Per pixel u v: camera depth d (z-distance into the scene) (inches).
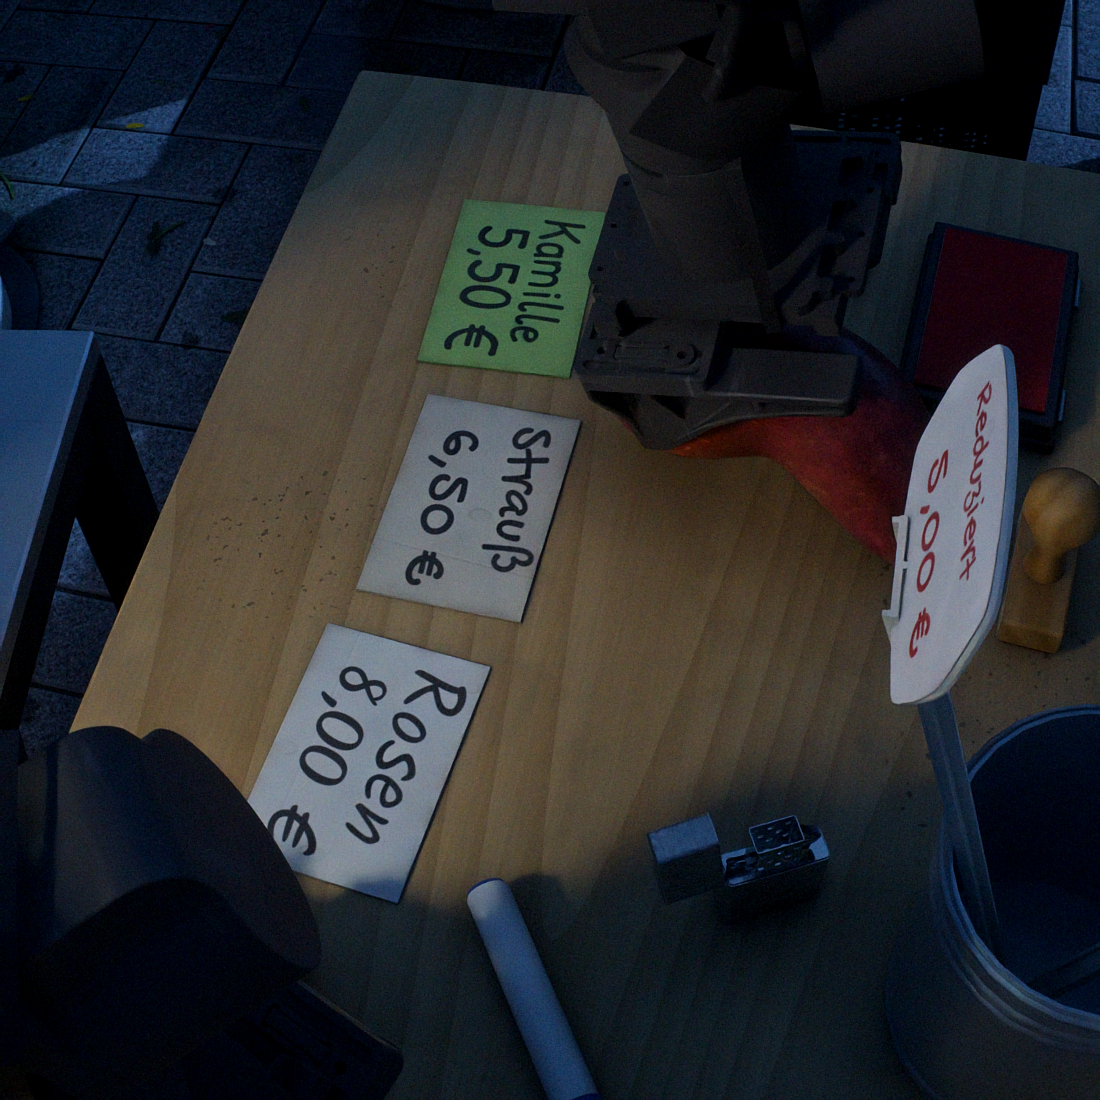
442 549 27.60
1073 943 23.11
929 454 15.21
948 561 13.88
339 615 27.02
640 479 28.32
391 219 32.08
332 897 24.25
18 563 29.95
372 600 27.15
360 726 25.79
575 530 27.78
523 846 24.61
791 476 28.23
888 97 20.25
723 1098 22.31
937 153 32.63
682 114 19.99
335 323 30.60
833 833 24.51
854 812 24.69
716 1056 22.66
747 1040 22.77
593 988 23.31
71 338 33.03
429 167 32.87
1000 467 13.40
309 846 24.66
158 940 11.91
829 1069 22.47
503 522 27.86
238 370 30.06
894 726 25.47
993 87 67.83
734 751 25.36
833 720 25.58
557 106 33.76
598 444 28.77
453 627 26.81
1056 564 25.68
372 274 31.26
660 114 20.02
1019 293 29.42
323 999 16.56
